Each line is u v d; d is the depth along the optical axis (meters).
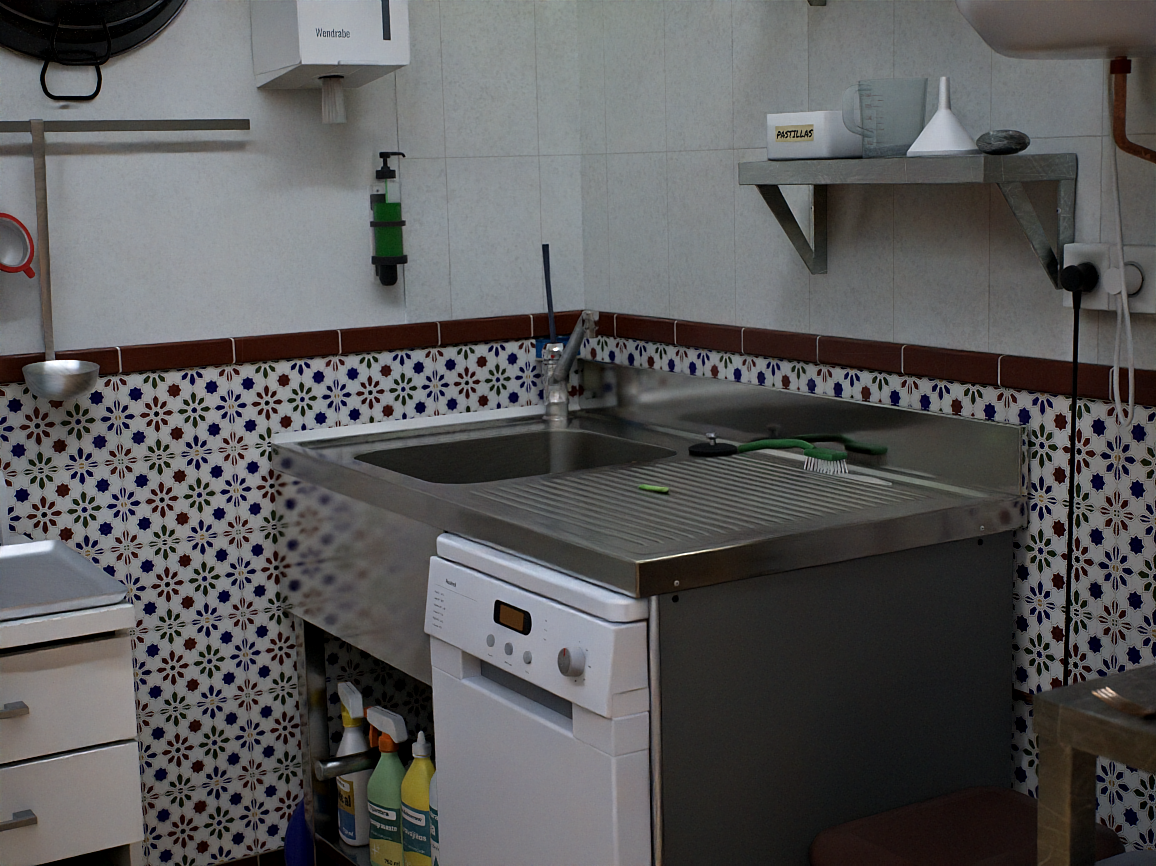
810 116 2.555
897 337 2.647
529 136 3.298
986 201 2.460
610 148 3.269
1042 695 1.667
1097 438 2.330
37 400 2.868
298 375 3.105
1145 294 2.190
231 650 3.098
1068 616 2.336
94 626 2.338
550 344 3.293
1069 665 2.415
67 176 2.857
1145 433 2.260
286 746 3.177
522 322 3.326
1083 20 1.816
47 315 2.849
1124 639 2.326
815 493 2.541
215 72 2.968
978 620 2.419
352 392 3.164
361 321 3.164
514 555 2.371
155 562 3.006
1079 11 1.809
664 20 3.079
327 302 3.125
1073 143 2.315
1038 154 2.273
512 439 3.188
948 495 2.499
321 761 2.944
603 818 2.164
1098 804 2.397
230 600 3.086
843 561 2.276
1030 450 2.435
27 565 2.616
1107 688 1.648
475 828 2.472
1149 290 2.184
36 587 2.474
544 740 2.272
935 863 2.099
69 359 2.879
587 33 3.296
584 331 3.107
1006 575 2.438
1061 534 2.402
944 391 2.569
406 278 3.196
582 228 3.383
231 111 2.990
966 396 2.531
